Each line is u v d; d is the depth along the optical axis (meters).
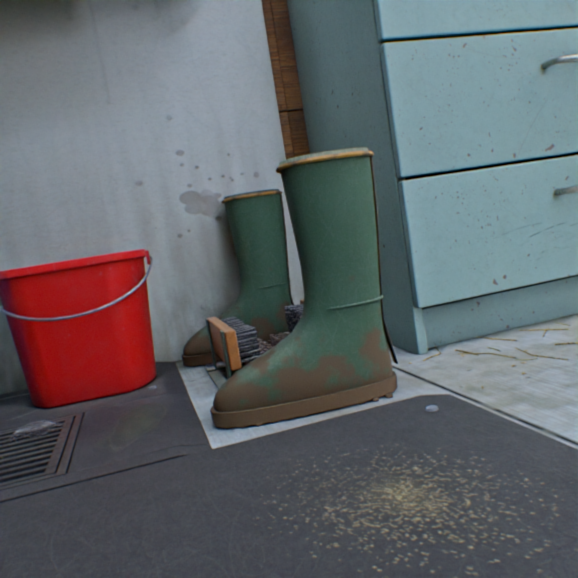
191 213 1.389
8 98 1.263
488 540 0.443
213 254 1.411
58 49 1.284
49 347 1.064
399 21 0.999
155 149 1.356
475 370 0.924
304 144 1.464
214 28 1.376
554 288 1.189
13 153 1.273
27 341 1.057
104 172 1.328
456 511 0.493
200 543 0.508
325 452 0.666
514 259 1.096
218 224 1.409
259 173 1.429
